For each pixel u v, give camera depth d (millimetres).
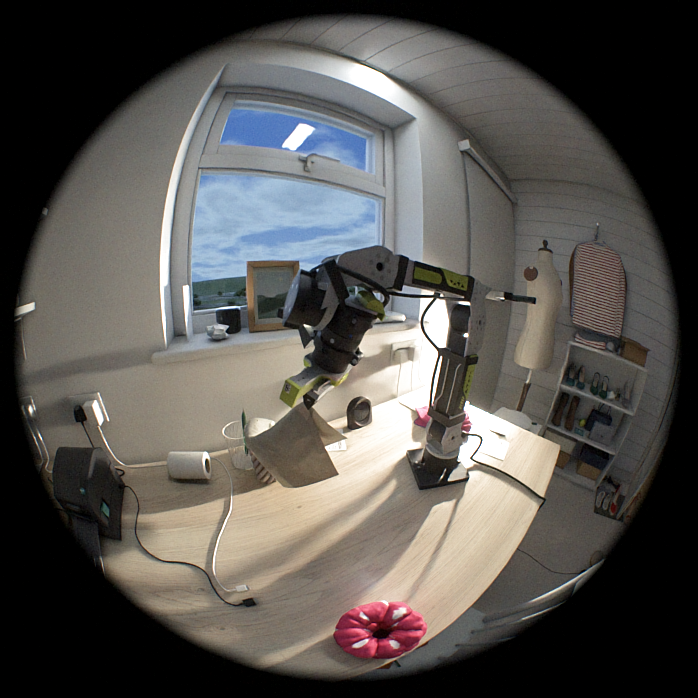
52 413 177
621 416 694
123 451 377
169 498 339
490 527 314
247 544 294
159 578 122
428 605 172
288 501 422
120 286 326
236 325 599
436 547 300
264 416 632
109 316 322
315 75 370
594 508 504
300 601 192
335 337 298
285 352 625
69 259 188
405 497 442
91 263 251
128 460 387
